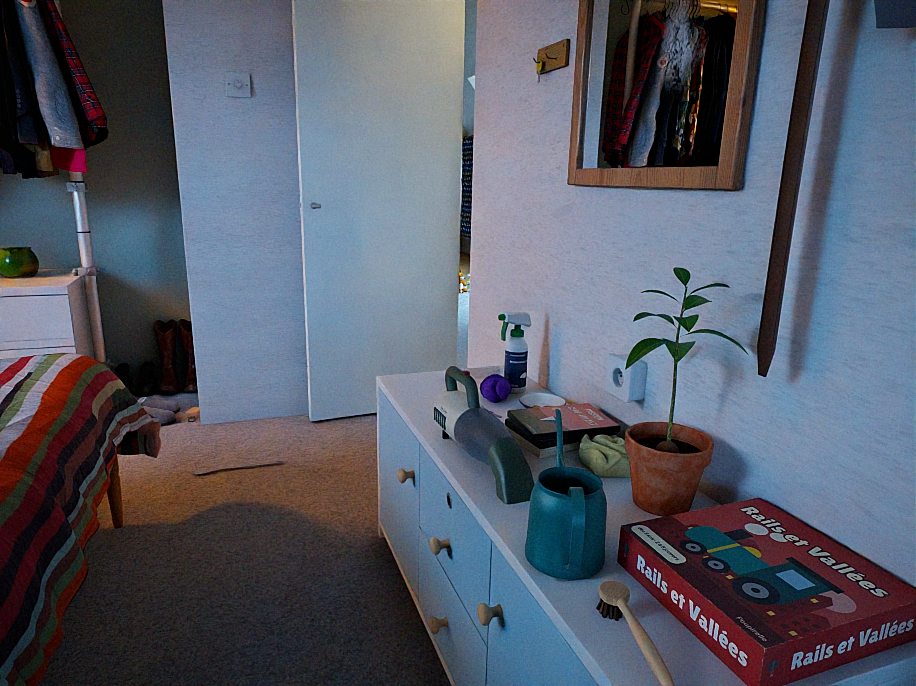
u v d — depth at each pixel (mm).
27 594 886
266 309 2536
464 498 1072
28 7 2190
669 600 777
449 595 1196
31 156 2506
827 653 681
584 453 1165
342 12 2261
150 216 2932
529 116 1598
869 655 712
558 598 800
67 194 2799
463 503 1081
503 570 931
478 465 1168
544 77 1511
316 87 2287
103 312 2967
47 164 2381
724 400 1024
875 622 699
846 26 783
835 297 823
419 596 1413
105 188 2842
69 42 2262
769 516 896
